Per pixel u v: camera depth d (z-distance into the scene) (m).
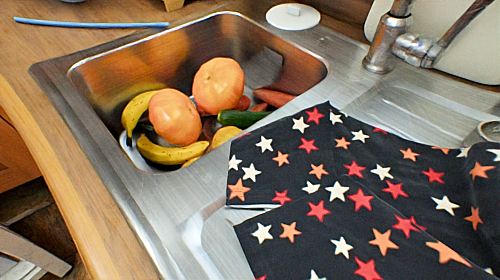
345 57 0.517
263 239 0.295
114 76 0.568
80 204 0.329
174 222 0.308
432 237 0.282
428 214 0.312
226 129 0.549
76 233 0.307
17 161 1.189
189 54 0.653
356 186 0.320
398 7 0.417
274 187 0.339
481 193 0.293
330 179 0.342
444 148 0.368
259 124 0.407
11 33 0.570
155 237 0.297
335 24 0.604
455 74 0.472
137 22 0.619
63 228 1.282
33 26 0.593
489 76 0.448
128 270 0.280
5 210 1.354
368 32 0.546
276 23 0.599
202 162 0.362
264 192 0.334
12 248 0.927
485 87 0.454
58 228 1.283
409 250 0.277
